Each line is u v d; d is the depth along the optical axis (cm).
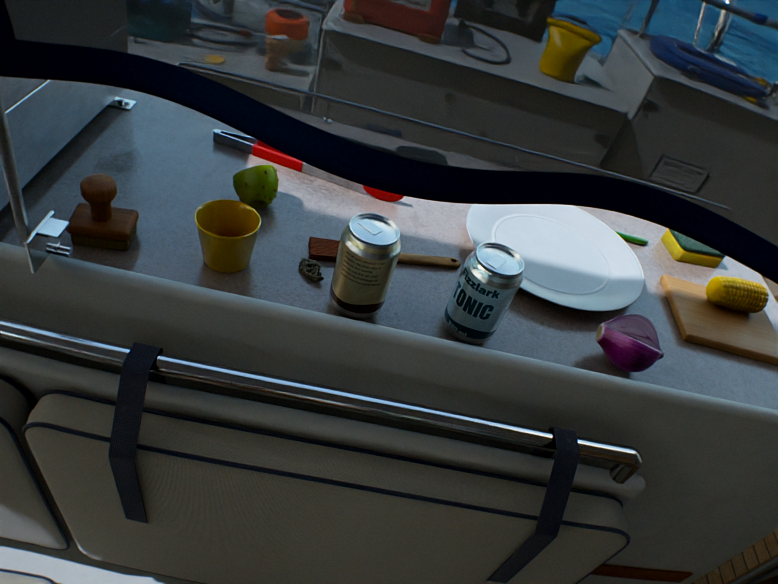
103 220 59.7
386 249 55.8
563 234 86.7
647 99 37.3
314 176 82.1
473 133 35.3
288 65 34.1
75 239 59.8
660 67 35.6
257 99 36.6
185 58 37.0
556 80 34.1
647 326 66.8
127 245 61.2
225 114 38.5
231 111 38.1
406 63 31.9
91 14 35.4
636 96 37.0
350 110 34.4
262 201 71.7
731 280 78.9
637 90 36.7
